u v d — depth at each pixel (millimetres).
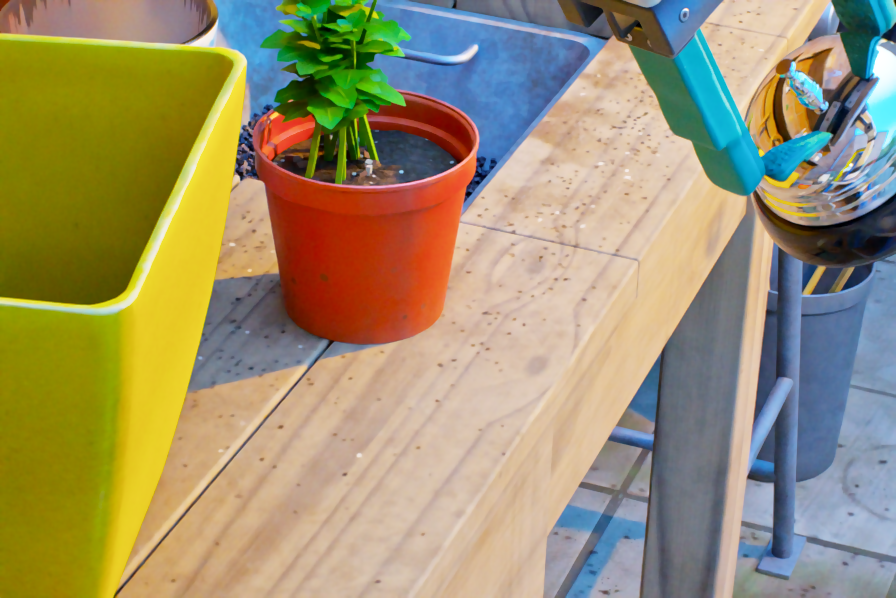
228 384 944
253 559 841
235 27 1353
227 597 821
